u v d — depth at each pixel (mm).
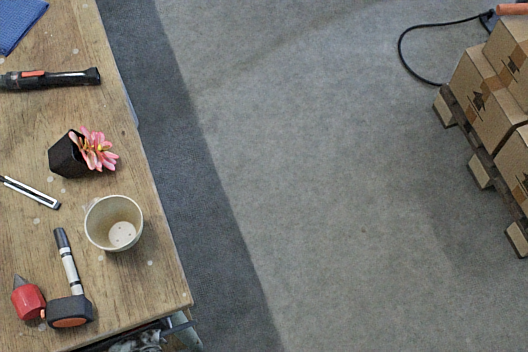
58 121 1185
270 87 2149
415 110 2096
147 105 2131
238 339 1790
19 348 1007
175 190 1993
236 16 2283
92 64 1239
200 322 1813
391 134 2060
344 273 1864
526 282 1839
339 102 2117
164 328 1578
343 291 1841
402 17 2263
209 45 2231
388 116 2089
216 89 2151
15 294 1000
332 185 1987
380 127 2072
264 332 1796
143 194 1117
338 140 2055
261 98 2131
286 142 2057
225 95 2140
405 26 2245
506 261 1868
